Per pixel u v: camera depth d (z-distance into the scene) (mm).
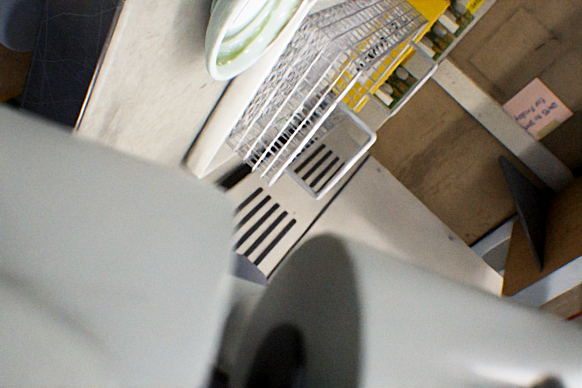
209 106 392
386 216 827
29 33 847
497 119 910
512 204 983
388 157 1055
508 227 996
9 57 1032
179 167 455
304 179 762
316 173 791
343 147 882
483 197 1003
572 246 725
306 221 708
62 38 221
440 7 592
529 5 818
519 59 861
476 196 1008
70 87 233
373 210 817
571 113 862
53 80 236
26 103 252
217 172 623
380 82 666
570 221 788
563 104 863
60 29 219
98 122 257
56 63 230
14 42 846
